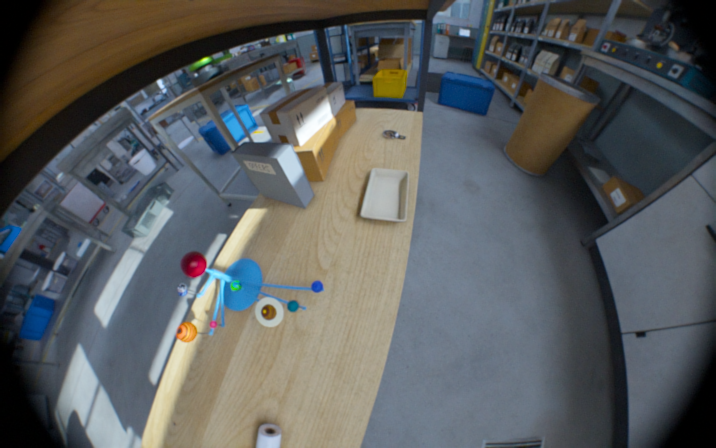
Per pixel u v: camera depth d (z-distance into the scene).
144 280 0.766
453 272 0.697
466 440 0.305
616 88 0.510
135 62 0.151
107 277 0.778
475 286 0.645
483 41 2.347
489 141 1.245
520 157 0.987
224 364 0.324
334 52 1.771
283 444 0.213
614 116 0.587
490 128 1.376
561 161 1.052
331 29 4.370
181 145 1.735
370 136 0.863
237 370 0.318
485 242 0.754
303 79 3.235
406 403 0.427
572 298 0.500
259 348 0.357
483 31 2.268
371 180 0.630
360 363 0.332
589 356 0.330
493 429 0.305
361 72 2.404
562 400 0.279
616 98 0.533
